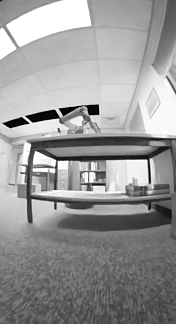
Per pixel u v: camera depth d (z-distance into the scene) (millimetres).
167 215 968
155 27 376
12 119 2821
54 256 441
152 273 254
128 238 661
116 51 1043
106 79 1693
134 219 1069
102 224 998
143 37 669
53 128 3766
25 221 890
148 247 488
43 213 1264
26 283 187
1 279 144
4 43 533
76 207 1633
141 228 804
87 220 1125
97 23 560
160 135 842
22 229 701
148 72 1121
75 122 3413
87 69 1463
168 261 295
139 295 147
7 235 531
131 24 494
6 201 1539
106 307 117
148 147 1142
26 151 4011
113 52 1071
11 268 241
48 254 450
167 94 865
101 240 668
